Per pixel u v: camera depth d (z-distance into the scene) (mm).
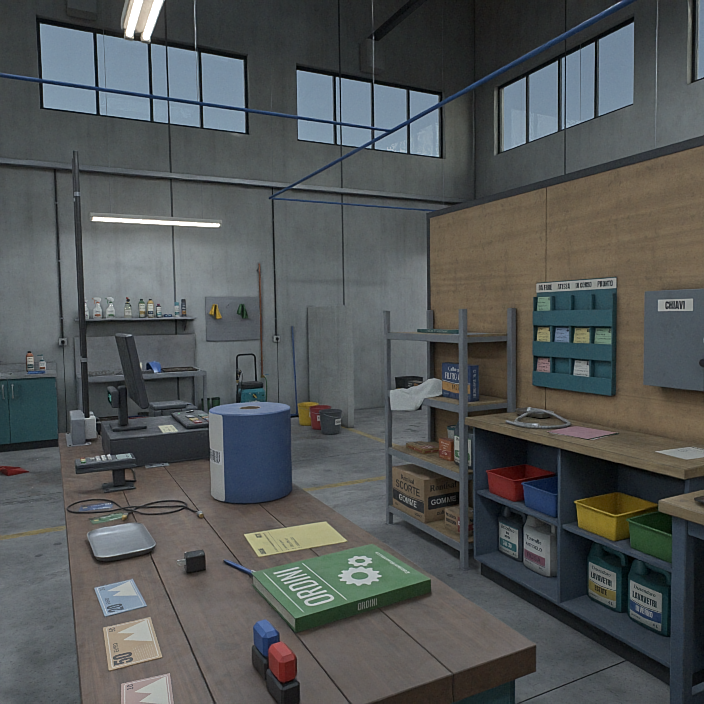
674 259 2660
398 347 9668
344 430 7722
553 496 2876
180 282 8074
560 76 8555
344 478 5456
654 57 7142
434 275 4309
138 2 2151
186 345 8124
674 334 2562
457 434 3649
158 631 1015
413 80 9563
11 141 7116
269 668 852
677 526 1968
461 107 10004
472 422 3270
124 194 7706
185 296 8112
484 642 965
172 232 7994
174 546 1391
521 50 9093
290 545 1382
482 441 3359
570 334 3171
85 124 7464
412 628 1011
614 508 2868
